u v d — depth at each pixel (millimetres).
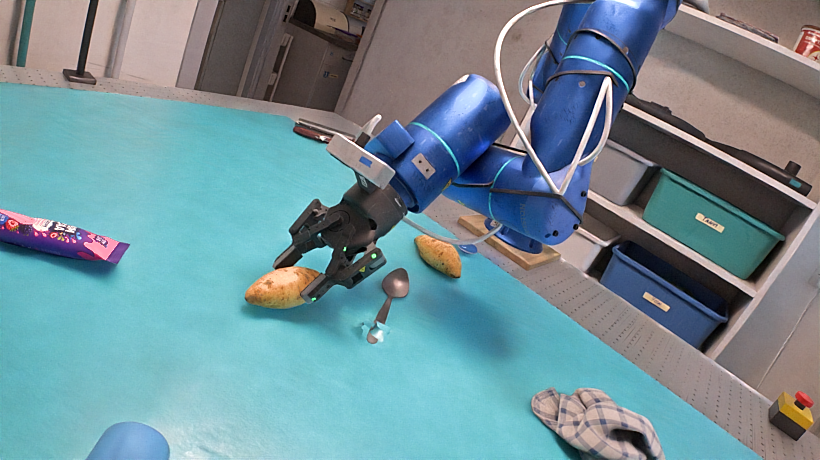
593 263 1608
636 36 587
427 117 609
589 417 551
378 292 703
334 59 3461
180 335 464
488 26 1780
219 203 740
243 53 2866
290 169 997
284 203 839
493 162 644
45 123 723
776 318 1470
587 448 524
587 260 1534
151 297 492
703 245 1327
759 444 748
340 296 652
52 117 752
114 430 296
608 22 591
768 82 1403
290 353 511
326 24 3545
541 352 740
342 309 626
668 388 810
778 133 1402
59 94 847
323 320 588
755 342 1513
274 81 3684
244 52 2867
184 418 382
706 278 1570
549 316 874
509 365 669
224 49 2753
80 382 364
